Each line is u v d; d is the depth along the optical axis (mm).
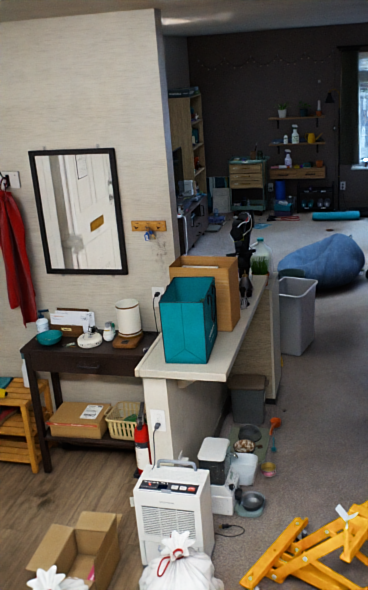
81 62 3180
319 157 9044
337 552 3024
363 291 6130
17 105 3339
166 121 3237
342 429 3978
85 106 3253
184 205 7502
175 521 2830
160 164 3264
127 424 3544
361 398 4306
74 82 3224
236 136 9221
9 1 2192
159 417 3003
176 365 2914
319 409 4213
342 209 9080
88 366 3431
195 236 7744
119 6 2758
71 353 3413
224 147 9317
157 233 3398
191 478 2886
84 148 3332
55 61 3210
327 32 8465
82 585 2442
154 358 2997
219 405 4061
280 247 7652
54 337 3578
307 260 6551
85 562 3069
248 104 9027
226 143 9290
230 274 3149
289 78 8777
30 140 3389
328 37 8483
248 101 9013
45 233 3541
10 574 3037
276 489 3484
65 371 3478
